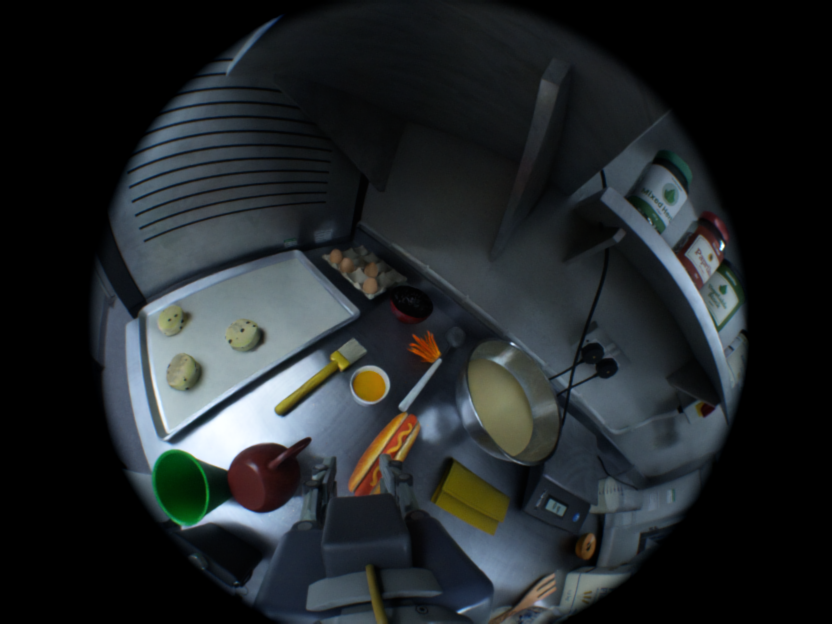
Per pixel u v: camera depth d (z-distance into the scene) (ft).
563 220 0.988
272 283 1.256
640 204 0.421
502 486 0.909
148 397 0.381
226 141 0.564
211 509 0.250
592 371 1.267
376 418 0.965
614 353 0.991
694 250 0.315
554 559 0.559
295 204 1.312
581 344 0.926
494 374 1.369
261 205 1.078
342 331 1.257
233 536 0.294
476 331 1.719
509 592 0.402
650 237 0.389
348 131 0.952
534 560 0.565
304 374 0.960
